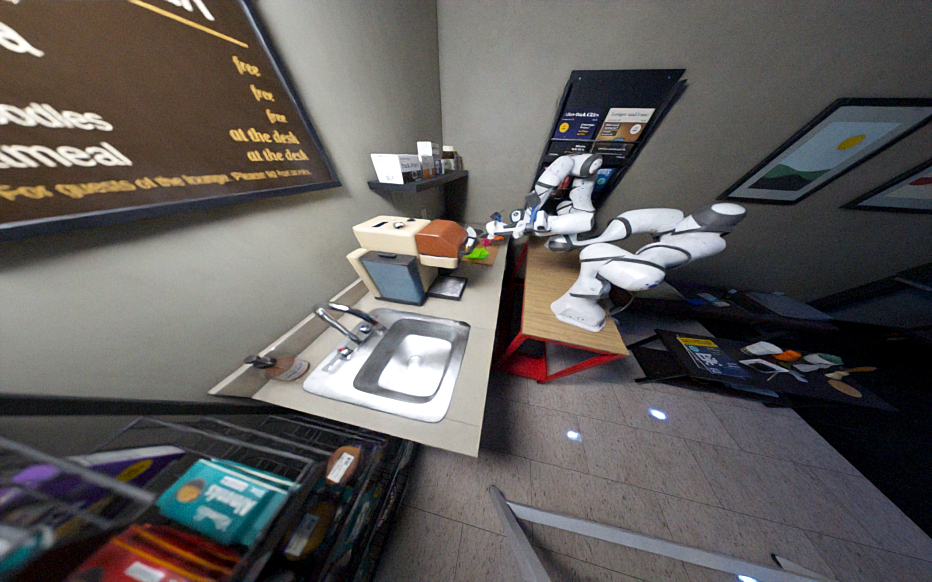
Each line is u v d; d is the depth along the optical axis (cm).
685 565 71.2
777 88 79.8
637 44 77.7
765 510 83.4
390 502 65.6
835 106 79.5
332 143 50.7
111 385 27.7
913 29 65.0
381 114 64.9
